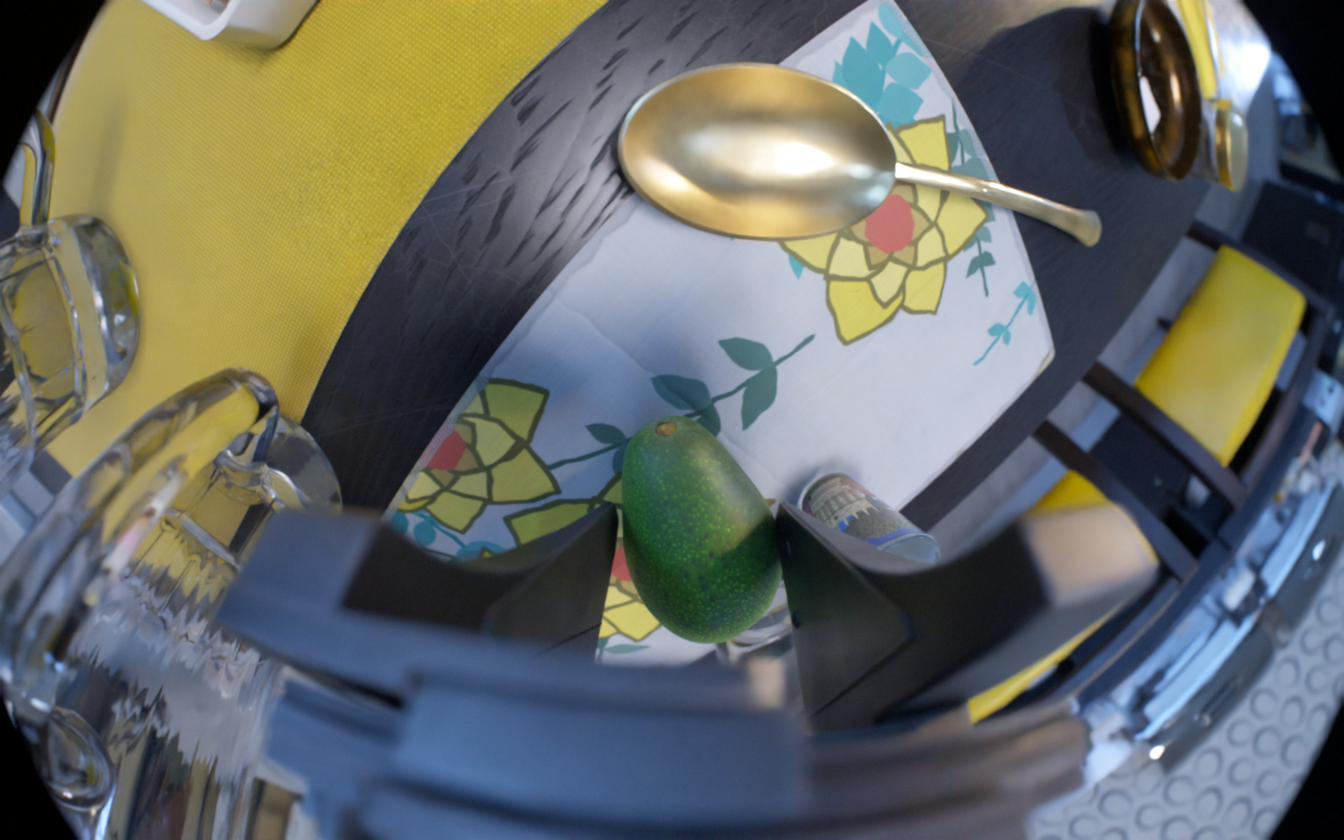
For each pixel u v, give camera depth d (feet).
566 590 0.317
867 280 0.484
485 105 0.317
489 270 0.408
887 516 0.506
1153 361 1.234
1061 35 0.306
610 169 0.379
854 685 0.247
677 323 0.475
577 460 0.544
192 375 0.359
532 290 0.428
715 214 0.380
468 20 0.264
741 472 0.482
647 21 0.301
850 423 0.594
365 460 0.487
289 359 0.393
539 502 0.568
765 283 0.467
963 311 0.529
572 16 0.284
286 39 0.212
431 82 0.290
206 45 0.169
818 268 0.467
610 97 0.340
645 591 0.471
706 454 0.456
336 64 0.249
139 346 0.311
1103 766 3.167
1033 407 0.668
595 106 0.342
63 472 2.046
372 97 0.281
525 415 0.499
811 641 0.343
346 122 0.286
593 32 0.300
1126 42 0.244
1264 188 2.411
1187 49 0.214
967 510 4.922
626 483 0.466
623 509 0.483
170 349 0.332
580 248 0.416
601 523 0.420
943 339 0.548
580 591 0.353
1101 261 0.523
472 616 0.187
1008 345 0.576
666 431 0.462
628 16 0.296
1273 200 2.252
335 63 0.248
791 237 0.387
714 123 0.352
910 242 0.465
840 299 0.492
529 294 0.430
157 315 0.305
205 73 0.189
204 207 0.272
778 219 0.396
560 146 0.357
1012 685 1.277
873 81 0.354
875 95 0.364
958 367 0.579
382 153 0.315
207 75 0.192
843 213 0.394
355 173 0.317
